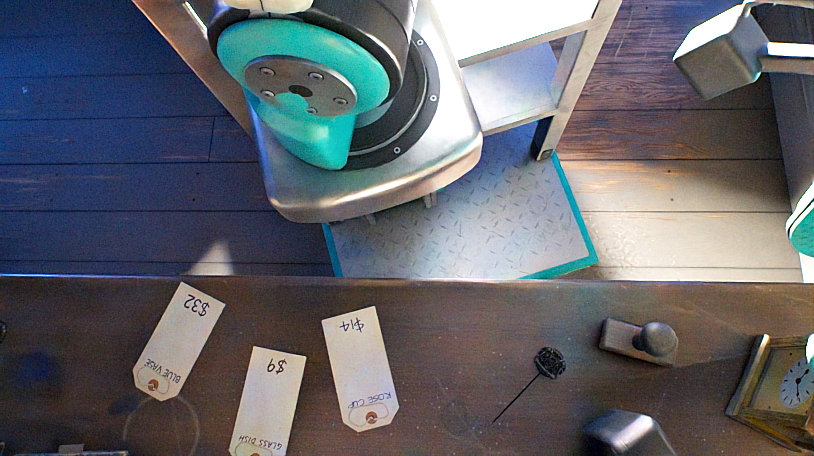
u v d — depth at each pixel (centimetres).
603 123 136.4
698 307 50.6
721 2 142.3
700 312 50.5
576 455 48.3
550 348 50.4
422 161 39.1
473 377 50.8
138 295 55.9
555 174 119.2
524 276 114.1
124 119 149.3
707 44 20.3
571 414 49.2
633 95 137.7
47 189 145.8
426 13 42.3
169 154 145.2
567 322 51.3
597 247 128.5
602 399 49.3
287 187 39.5
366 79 28.8
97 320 55.6
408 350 52.0
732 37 19.7
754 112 133.6
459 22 72.8
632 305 51.2
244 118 69.6
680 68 21.6
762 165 130.0
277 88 30.3
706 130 133.5
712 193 129.3
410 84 40.8
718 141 132.5
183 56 55.3
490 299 52.6
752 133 132.3
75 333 55.4
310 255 134.3
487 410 50.0
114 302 55.9
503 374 50.7
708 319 50.3
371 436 50.3
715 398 48.4
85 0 161.3
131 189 143.5
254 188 140.3
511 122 96.4
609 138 135.2
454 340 51.9
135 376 53.6
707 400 48.5
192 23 51.4
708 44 20.2
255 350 53.1
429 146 39.4
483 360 51.1
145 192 142.9
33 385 54.4
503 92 97.9
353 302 53.7
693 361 49.4
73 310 56.1
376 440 50.1
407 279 53.9
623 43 141.7
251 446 50.9
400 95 40.6
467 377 50.9
